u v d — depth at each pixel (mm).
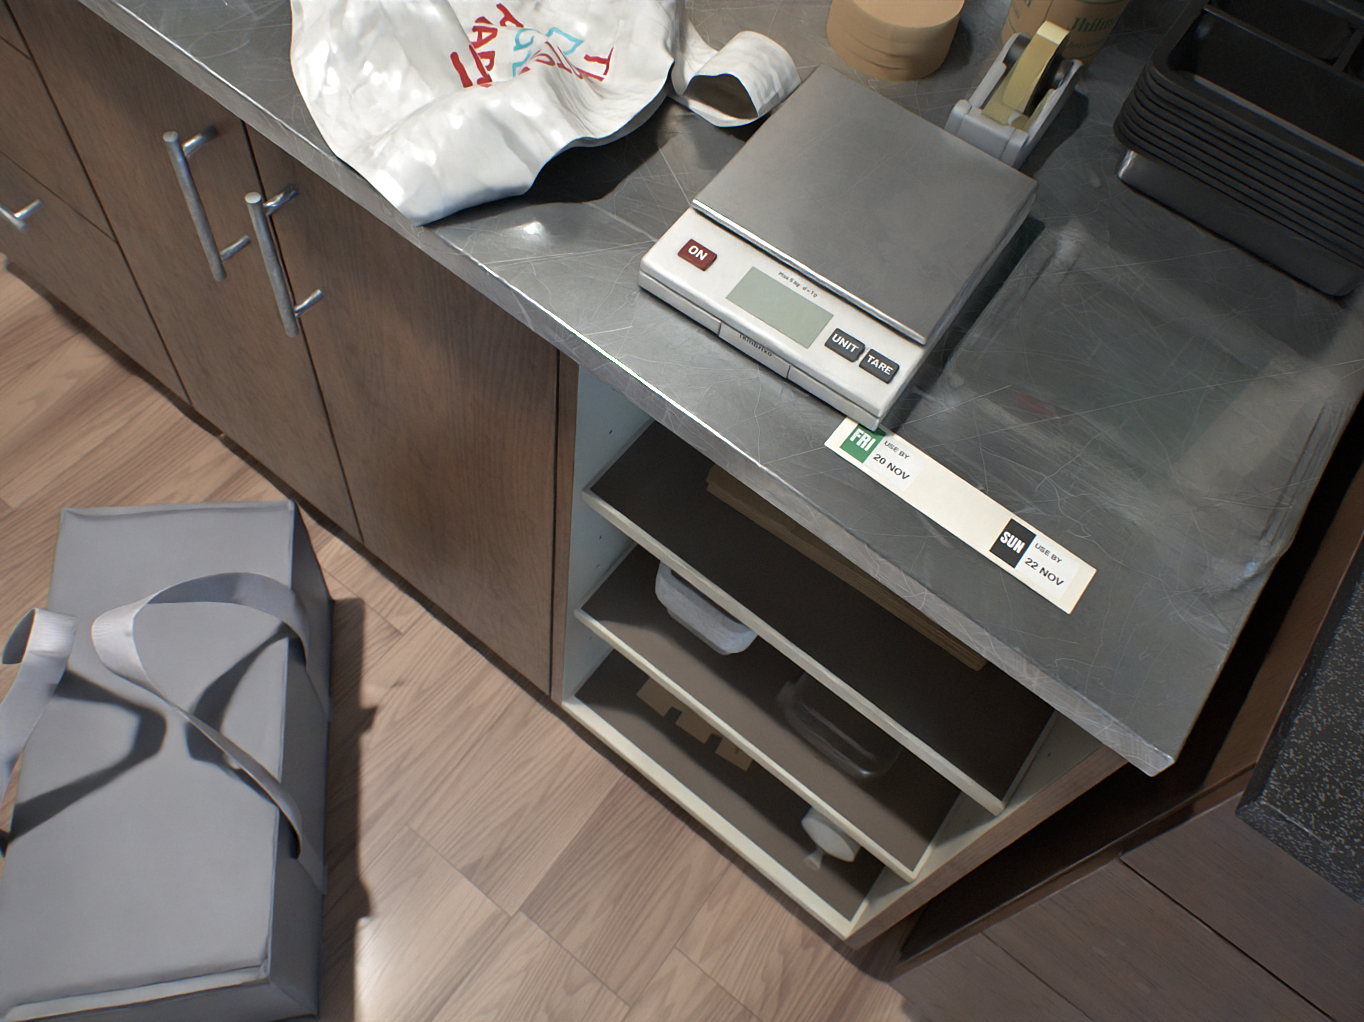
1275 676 728
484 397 969
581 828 1474
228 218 1060
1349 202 768
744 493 992
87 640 1224
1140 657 677
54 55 1062
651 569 1247
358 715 1514
